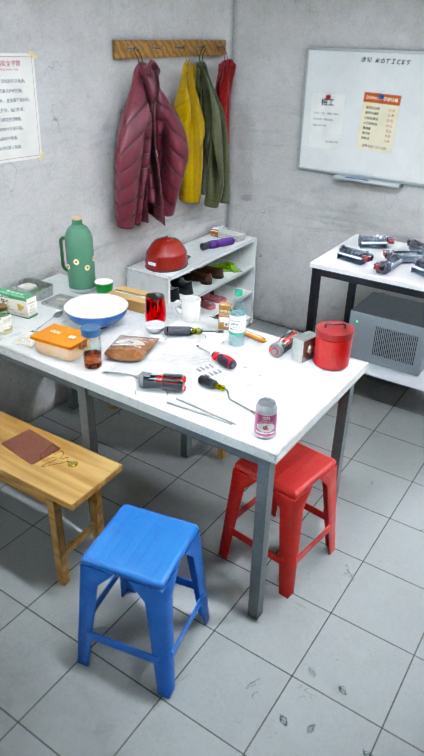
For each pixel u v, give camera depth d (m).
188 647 2.084
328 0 3.366
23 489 2.190
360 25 3.326
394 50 3.265
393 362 3.323
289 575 2.227
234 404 2.034
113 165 3.217
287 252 4.116
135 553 1.842
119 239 3.420
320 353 2.232
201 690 1.949
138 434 3.168
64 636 2.112
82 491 2.083
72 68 2.822
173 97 3.456
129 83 3.145
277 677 1.993
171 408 2.005
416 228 3.582
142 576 1.767
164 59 3.309
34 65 2.650
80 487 2.100
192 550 1.933
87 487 2.101
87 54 2.870
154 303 2.516
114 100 3.093
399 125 3.401
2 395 3.034
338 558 2.449
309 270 4.077
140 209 3.292
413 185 3.498
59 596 2.259
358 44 3.369
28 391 3.173
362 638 2.128
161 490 2.788
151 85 3.029
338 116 3.566
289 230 4.044
